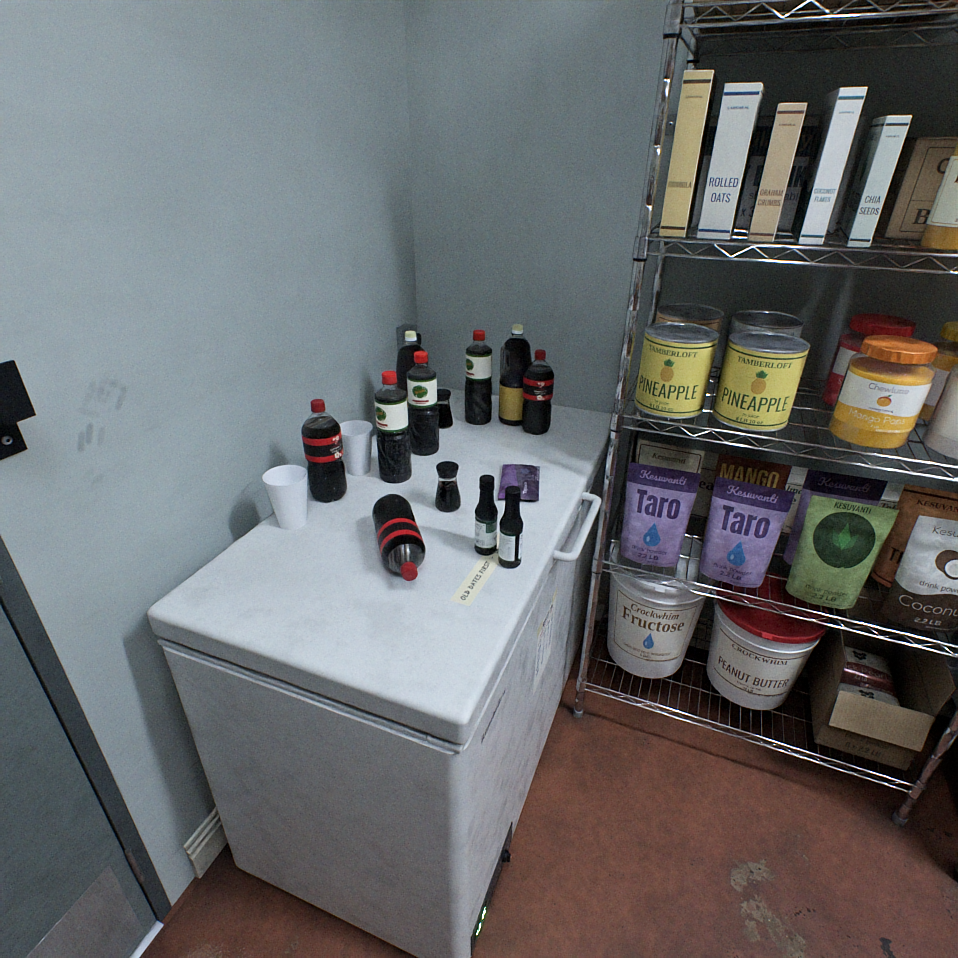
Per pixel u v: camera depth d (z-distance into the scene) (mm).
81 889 1172
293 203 1340
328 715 1002
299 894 1398
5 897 1029
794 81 1365
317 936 1377
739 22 993
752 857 1539
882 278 1471
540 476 1507
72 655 1050
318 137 1375
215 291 1183
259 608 1075
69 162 890
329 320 1545
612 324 1760
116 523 1078
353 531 1288
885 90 1317
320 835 1218
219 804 1334
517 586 1136
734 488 1431
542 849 1546
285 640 1008
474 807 1061
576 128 1565
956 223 1028
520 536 1150
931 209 1067
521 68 1550
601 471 1766
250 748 1159
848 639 1823
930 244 1066
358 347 1695
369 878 1224
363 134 1529
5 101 804
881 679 1694
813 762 1774
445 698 908
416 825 1059
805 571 1424
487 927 1395
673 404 1343
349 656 979
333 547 1237
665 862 1524
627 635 1778
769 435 1740
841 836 1590
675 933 1391
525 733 1413
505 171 1678
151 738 1259
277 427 1436
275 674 1005
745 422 1302
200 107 1076
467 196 1748
